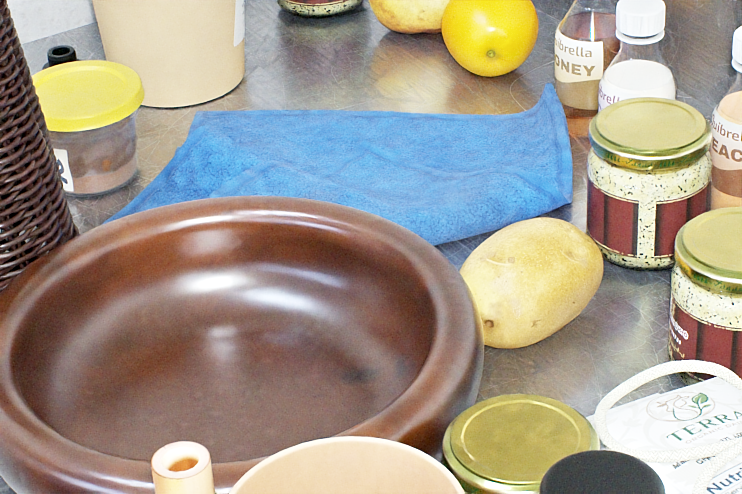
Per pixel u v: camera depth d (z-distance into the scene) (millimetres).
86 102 1098
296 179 1050
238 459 866
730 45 1135
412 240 916
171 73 1194
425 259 900
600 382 933
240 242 960
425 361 835
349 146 1146
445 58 1252
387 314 932
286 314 958
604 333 969
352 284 948
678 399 797
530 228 955
